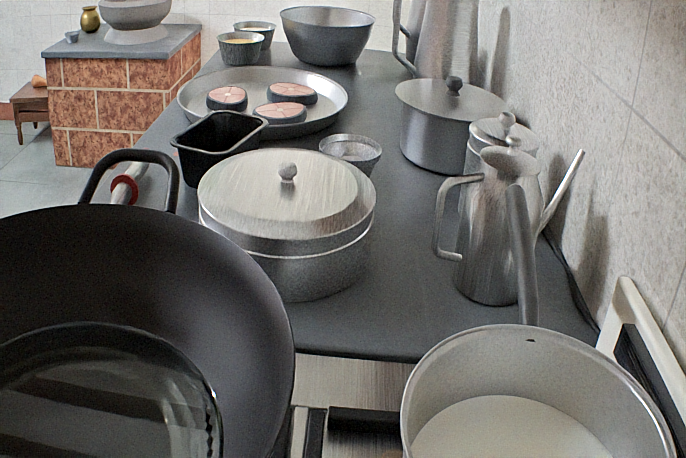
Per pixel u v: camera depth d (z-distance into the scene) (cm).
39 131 316.6
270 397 29.1
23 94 290.4
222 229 53.1
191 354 36.0
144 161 40.7
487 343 33.0
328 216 53.9
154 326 37.6
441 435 31.9
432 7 94.4
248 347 33.1
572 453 30.7
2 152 289.9
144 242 38.5
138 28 263.4
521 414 33.4
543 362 33.2
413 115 79.5
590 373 31.6
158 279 38.2
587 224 58.0
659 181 42.8
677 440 30.5
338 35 114.8
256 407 30.0
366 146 77.8
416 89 83.0
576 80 62.7
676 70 40.1
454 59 95.0
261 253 52.1
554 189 69.1
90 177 39.2
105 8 254.2
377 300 55.5
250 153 64.7
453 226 68.5
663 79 42.3
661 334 37.8
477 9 94.3
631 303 41.3
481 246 53.8
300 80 107.9
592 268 55.9
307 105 99.4
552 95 71.1
